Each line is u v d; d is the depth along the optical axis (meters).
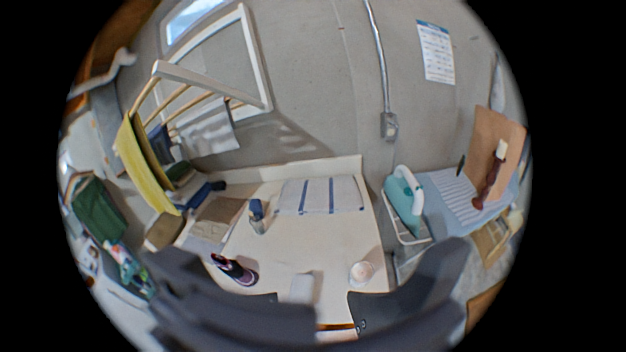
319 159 0.637
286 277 0.319
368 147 0.576
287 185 0.631
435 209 0.333
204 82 0.226
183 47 0.387
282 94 0.519
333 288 0.266
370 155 0.594
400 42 0.301
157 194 0.322
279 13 0.325
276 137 0.626
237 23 0.353
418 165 0.564
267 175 0.722
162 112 0.578
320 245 0.387
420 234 0.869
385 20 0.264
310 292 0.240
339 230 0.415
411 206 0.342
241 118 0.578
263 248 0.415
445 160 0.503
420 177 0.484
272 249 0.407
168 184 0.325
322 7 0.292
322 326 0.497
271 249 0.408
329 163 0.629
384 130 0.474
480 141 0.236
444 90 0.334
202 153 0.473
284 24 0.354
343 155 0.619
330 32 0.352
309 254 0.369
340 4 0.270
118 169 0.655
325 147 0.614
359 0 0.238
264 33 0.381
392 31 0.284
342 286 0.264
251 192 0.695
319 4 0.285
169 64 0.133
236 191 0.730
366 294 0.062
